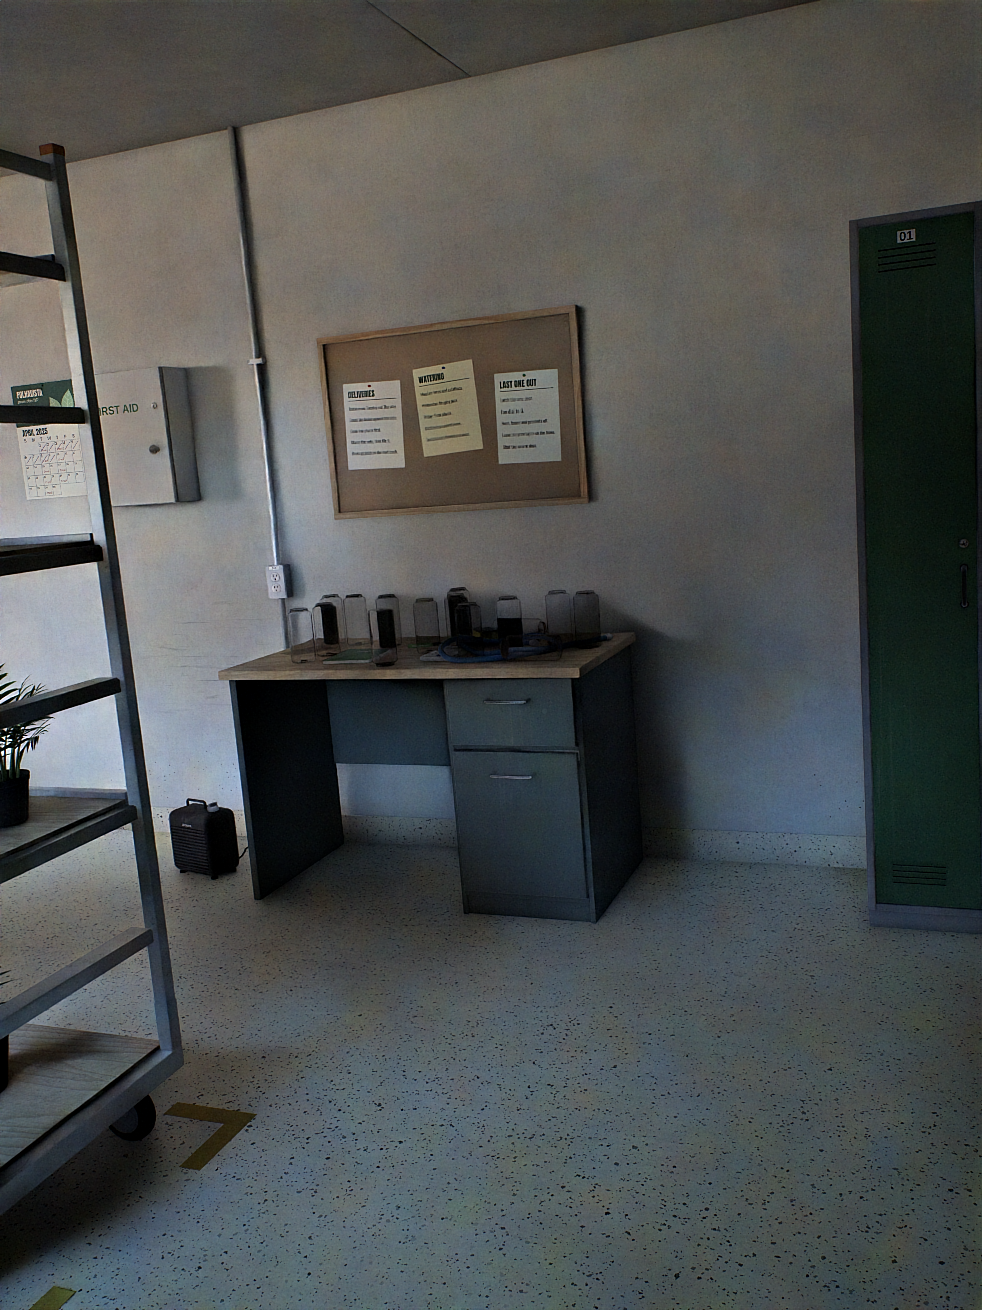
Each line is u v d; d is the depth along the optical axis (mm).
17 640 4601
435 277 3707
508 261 3612
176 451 4047
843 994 2750
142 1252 2023
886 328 2835
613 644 3455
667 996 2809
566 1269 1893
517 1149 2233
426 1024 2764
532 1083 2464
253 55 3240
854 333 2863
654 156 3399
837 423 3345
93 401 2142
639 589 3644
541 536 3731
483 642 3593
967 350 2779
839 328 3298
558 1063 2537
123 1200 2175
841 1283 1815
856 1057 2467
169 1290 1922
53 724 4611
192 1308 1875
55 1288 1950
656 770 3729
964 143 3107
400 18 3062
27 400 4369
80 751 4585
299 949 3268
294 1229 2050
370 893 3661
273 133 3823
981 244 2729
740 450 3457
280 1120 2401
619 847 3512
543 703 3198
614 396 3566
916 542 2896
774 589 3493
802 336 3338
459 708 3295
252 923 3490
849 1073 2407
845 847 3548
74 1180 2252
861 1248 1889
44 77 3287
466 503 3792
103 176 4085
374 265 3776
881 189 3198
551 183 3521
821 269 3289
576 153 3479
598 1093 2406
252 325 3949
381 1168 2207
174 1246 2031
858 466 2913
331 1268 1941
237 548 4156
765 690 3556
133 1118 2341
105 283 4160
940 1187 2025
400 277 3750
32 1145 2024
